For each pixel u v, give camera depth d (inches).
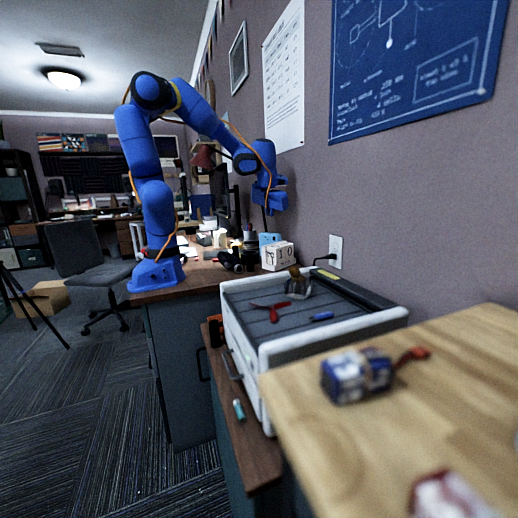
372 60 24.79
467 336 13.99
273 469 16.44
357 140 28.17
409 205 23.24
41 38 84.34
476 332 14.31
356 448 8.39
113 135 171.02
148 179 35.83
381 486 7.31
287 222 47.50
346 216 31.62
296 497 11.62
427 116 20.44
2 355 70.71
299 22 35.29
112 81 118.71
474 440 8.45
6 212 149.95
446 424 9.05
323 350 17.83
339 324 18.73
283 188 47.15
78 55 95.03
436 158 20.41
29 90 123.68
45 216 157.47
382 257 27.07
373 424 9.19
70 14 74.04
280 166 47.08
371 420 9.35
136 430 46.07
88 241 85.92
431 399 10.11
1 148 143.94
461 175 18.88
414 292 23.98
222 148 86.66
